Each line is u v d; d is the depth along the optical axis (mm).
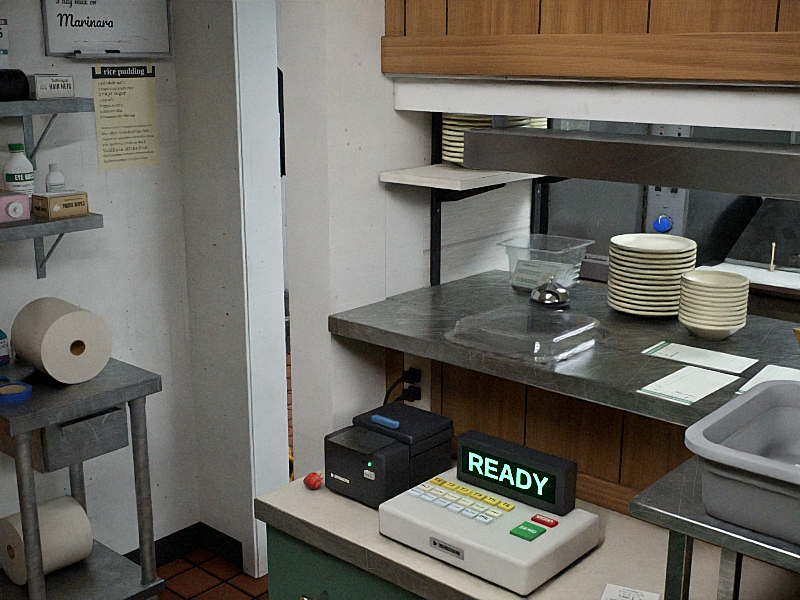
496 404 1883
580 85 1658
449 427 1825
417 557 1574
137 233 3025
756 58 1418
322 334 1939
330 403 1962
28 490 2398
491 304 1972
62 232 2558
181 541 3362
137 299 3066
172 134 3061
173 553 3345
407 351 1765
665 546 1609
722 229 3944
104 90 2856
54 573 2790
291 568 1785
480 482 1674
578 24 1614
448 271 2175
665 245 1894
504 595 1465
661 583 1498
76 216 2612
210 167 3005
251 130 2900
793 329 1670
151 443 3201
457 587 1486
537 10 1660
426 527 1555
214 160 2986
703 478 1117
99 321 2545
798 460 1264
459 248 2191
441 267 2153
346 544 1632
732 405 1202
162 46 2970
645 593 1467
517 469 1614
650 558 1571
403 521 1587
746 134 3966
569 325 1822
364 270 1965
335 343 1936
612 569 1538
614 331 1784
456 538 1517
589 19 1599
